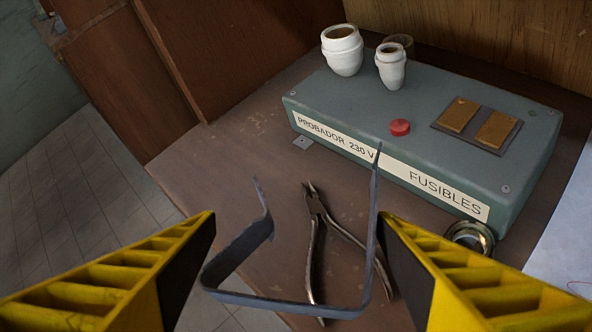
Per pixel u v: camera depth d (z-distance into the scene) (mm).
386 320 223
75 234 1703
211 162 384
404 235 122
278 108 416
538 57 317
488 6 327
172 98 1541
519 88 329
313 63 464
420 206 275
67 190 2002
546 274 205
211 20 375
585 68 280
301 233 290
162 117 1547
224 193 346
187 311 1238
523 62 336
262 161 362
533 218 236
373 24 475
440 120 262
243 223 314
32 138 2585
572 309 63
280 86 447
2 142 2416
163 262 98
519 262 218
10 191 2255
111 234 1625
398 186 294
